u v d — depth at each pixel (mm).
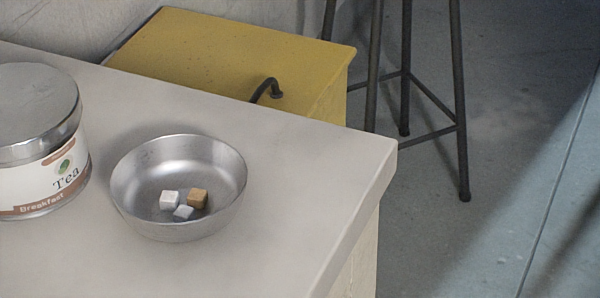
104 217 776
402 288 1916
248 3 1968
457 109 1963
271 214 774
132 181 781
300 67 1437
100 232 762
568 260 1965
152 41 1502
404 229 2046
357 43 2610
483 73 2487
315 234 755
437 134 1970
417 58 2547
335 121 1484
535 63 2517
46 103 765
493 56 2547
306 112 1351
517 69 2498
